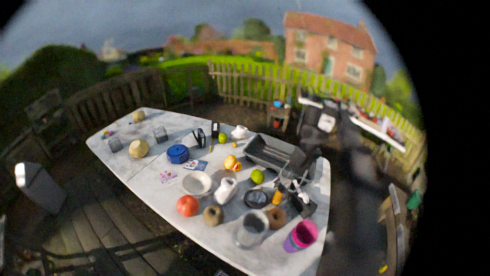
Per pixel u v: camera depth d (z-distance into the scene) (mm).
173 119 1193
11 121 1822
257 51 12948
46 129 2891
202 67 2886
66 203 1553
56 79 2702
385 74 4110
